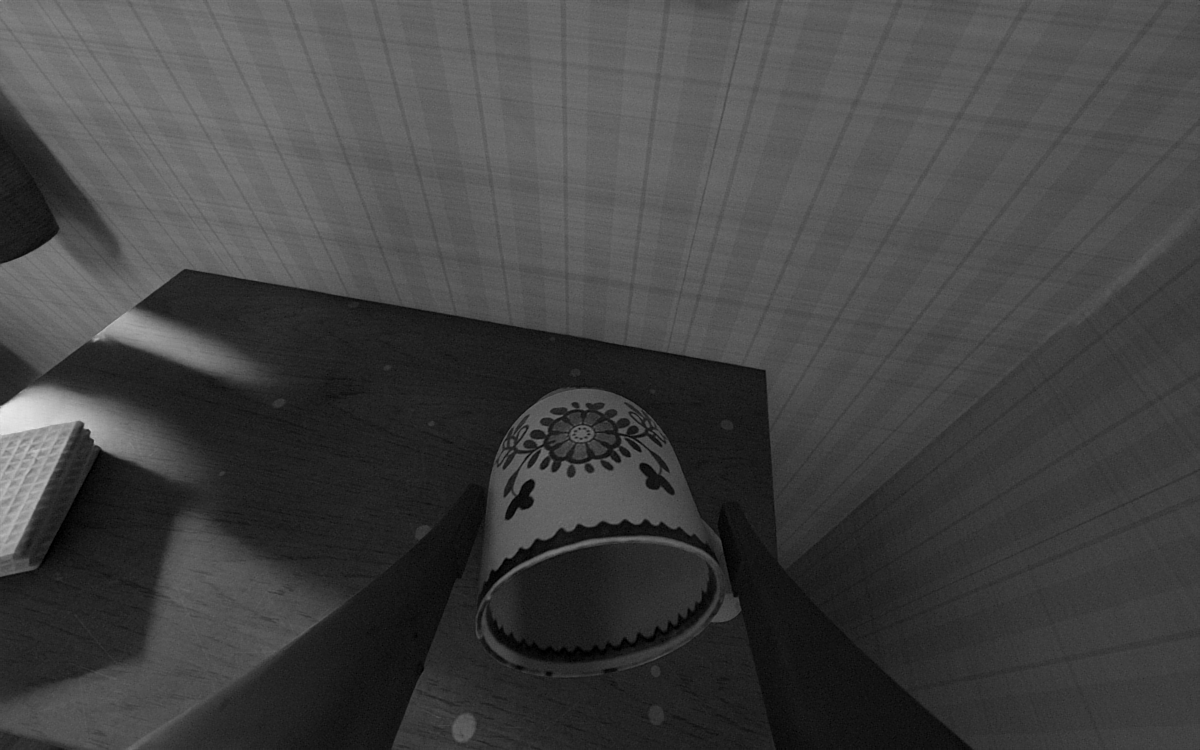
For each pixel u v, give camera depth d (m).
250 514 0.359
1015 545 0.402
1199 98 0.267
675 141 0.339
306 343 0.479
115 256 0.557
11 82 0.403
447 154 0.379
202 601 0.317
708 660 0.313
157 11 0.337
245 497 0.367
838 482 0.639
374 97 0.355
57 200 0.503
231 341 0.474
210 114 0.391
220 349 0.467
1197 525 0.279
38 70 0.390
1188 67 0.258
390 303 0.530
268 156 0.412
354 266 0.496
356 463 0.393
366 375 0.456
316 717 0.069
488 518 0.124
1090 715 0.319
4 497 0.327
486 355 0.484
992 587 0.418
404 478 0.387
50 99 0.409
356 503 0.370
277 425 0.413
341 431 0.413
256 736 0.066
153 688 0.285
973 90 0.284
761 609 0.096
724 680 0.306
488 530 0.120
